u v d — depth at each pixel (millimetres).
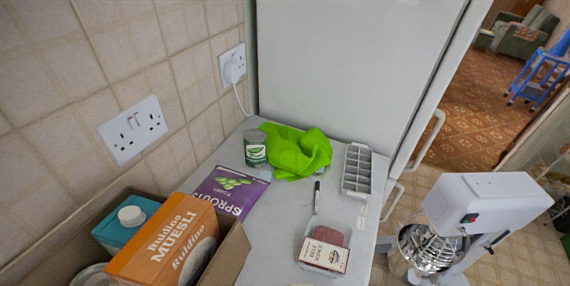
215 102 752
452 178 1094
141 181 576
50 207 411
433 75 783
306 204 750
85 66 396
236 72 749
